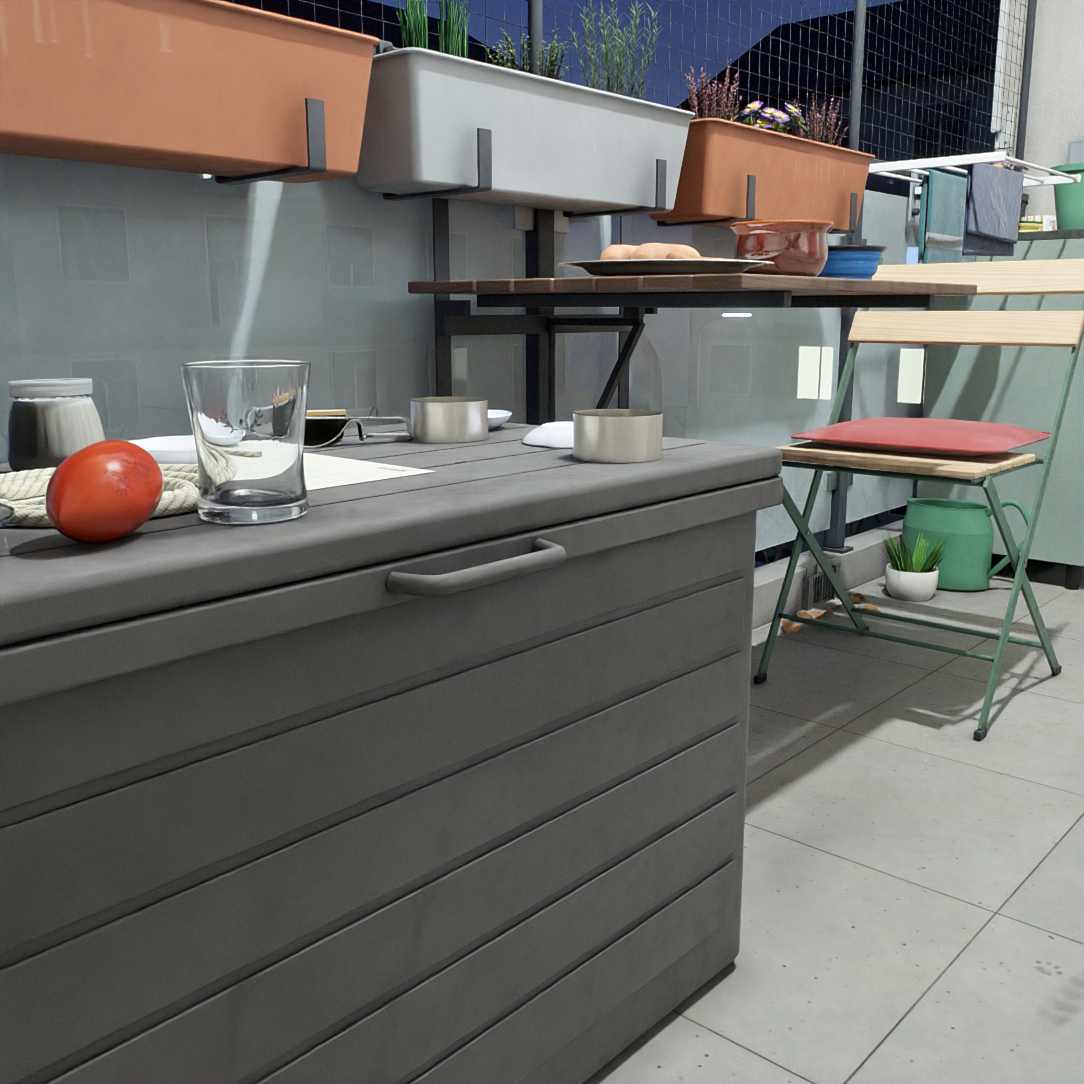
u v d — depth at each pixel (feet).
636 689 3.072
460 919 2.626
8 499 2.424
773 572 8.121
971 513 8.695
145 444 3.136
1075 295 8.446
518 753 2.705
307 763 2.209
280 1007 2.242
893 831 4.761
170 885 2.018
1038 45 10.679
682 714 3.254
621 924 3.158
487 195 4.826
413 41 4.435
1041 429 8.766
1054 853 4.565
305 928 2.264
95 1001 1.924
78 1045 1.910
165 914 2.007
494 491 2.579
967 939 3.941
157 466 2.064
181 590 1.895
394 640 2.343
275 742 2.142
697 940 3.505
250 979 2.176
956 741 5.756
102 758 1.872
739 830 3.637
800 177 6.486
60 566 1.824
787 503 6.566
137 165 3.822
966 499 9.263
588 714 2.918
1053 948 3.884
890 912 4.119
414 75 4.215
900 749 5.653
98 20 3.283
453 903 2.599
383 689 2.351
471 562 2.428
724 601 3.348
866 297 5.182
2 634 1.674
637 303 4.458
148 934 1.986
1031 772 5.367
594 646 2.881
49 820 1.815
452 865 2.593
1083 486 8.616
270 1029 2.230
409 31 4.485
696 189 5.868
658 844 3.251
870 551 9.088
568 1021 3.023
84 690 1.831
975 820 4.862
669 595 3.133
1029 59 10.638
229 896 2.109
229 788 2.076
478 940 2.702
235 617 1.985
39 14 3.157
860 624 7.580
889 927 4.019
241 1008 2.167
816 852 4.578
